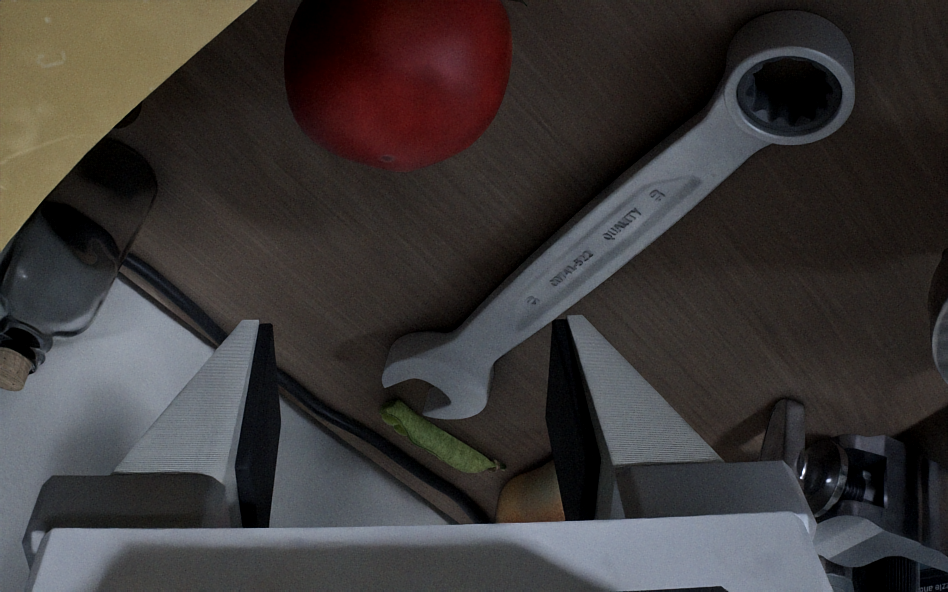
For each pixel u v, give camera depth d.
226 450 0.127
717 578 0.094
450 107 0.280
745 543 0.098
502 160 0.377
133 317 0.503
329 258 0.439
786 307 0.407
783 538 0.098
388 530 0.098
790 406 0.445
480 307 0.432
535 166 0.376
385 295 0.451
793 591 0.093
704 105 0.340
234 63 0.366
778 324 0.415
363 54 0.270
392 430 0.537
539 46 0.335
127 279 0.506
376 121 0.280
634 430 0.133
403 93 0.275
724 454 0.494
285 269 0.451
